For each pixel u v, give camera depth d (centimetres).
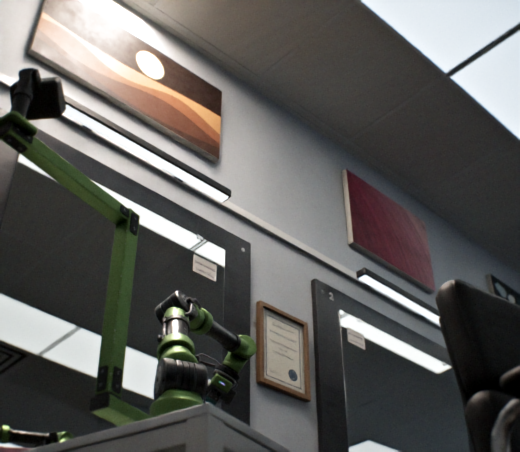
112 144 271.3
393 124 375.4
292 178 343.9
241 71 348.8
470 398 106.7
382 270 361.4
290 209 331.6
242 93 347.8
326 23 326.8
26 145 125.0
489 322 112.6
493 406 100.3
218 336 187.7
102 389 120.7
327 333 304.7
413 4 317.0
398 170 402.1
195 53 336.6
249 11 322.1
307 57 342.2
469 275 425.0
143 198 267.3
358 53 340.1
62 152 250.2
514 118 369.4
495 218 434.0
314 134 375.7
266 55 341.5
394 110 367.7
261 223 309.6
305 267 319.7
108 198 138.4
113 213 139.3
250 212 311.0
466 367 107.1
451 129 377.6
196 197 291.9
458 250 429.5
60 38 274.4
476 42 332.4
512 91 355.3
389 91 358.1
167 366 141.3
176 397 137.5
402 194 412.0
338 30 329.9
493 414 99.3
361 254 354.9
